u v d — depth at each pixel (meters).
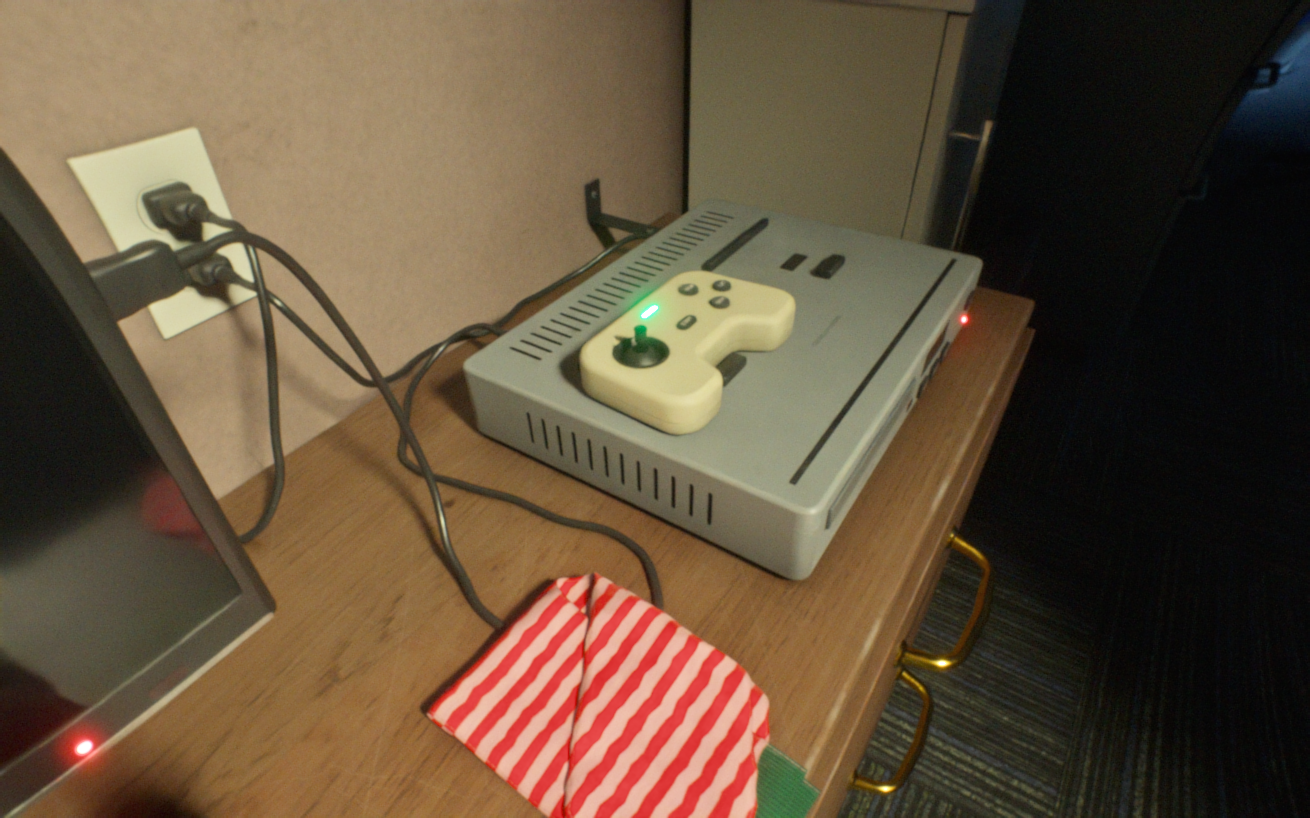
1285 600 1.032
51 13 0.355
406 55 0.520
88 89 0.371
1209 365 1.493
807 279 0.532
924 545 0.442
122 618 0.250
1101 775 0.841
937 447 0.473
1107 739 0.875
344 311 0.553
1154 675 0.940
